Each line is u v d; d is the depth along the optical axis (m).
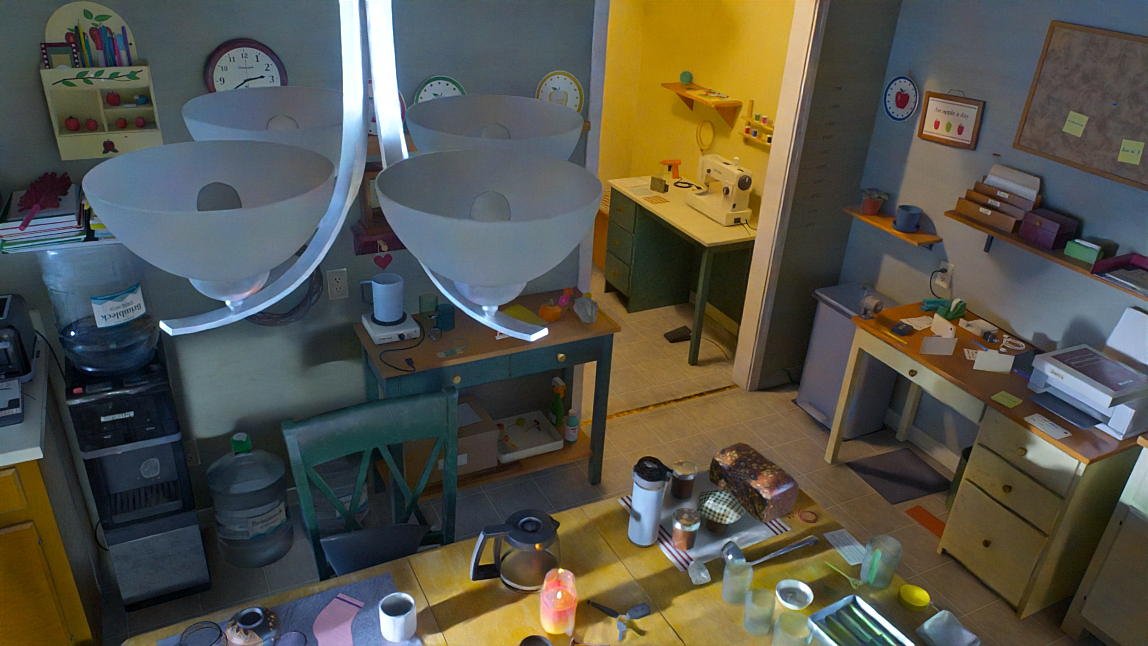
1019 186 3.328
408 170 0.996
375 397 3.324
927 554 3.411
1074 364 2.938
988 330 3.513
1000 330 3.546
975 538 3.219
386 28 0.979
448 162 1.033
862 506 3.656
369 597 2.034
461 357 3.030
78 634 2.580
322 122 1.283
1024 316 3.470
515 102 1.305
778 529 2.339
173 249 0.833
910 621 2.071
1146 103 2.893
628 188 4.938
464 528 3.387
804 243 4.142
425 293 3.297
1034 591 3.068
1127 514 2.776
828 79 3.740
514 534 2.037
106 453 2.604
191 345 2.963
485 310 1.005
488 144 1.090
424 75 2.908
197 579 2.963
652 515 2.180
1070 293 3.276
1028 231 3.206
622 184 4.978
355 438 2.369
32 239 2.333
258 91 1.261
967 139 3.547
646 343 4.839
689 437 4.038
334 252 3.049
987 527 3.160
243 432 3.011
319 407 3.311
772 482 2.328
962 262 3.691
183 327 0.934
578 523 2.315
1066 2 3.092
